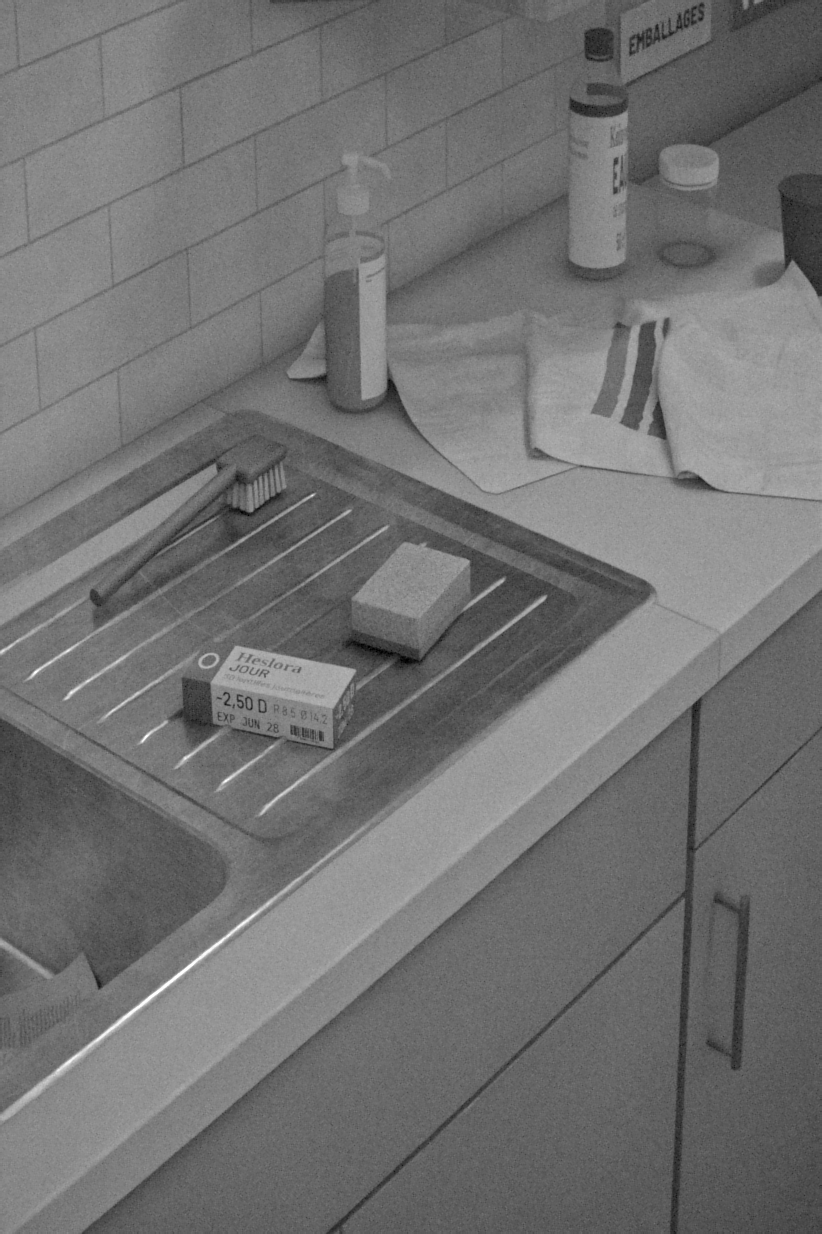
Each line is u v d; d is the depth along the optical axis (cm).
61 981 190.5
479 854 175.6
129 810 180.7
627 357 235.9
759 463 220.4
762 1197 241.2
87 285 216.8
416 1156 185.7
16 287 209.7
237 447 217.3
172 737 187.1
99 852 184.5
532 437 222.0
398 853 173.8
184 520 209.4
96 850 184.7
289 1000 160.9
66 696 191.8
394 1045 179.4
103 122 213.5
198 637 198.9
